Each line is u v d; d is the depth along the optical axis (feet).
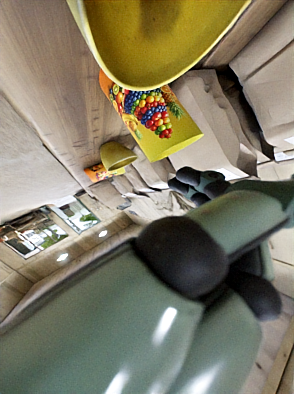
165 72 0.319
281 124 0.731
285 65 0.574
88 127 0.697
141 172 1.734
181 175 0.220
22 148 3.786
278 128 0.746
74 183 11.643
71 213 27.649
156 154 0.479
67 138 0.707
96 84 0.461
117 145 0.987
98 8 0.232
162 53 0.302
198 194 0.243
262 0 0.437
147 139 0.463
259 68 0.641
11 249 16.158
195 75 0.605
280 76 0.604
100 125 0.730
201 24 0.264
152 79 0.318
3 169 4.389
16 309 12.242
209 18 0.255
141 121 0.436
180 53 0.300
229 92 0.817
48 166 5.764
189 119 0.437
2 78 0.323
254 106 0.765
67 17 0.273
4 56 0.286
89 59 0.371
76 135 0.718
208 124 0.672
